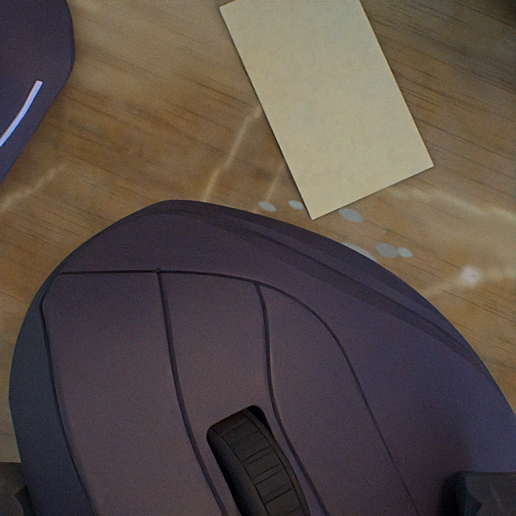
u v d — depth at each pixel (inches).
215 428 5.47
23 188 15.82
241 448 5.36
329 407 5.68
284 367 5.59
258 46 15.84
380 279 6.33
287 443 5.55
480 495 5.84
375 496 5.76
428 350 6.24
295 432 5.56
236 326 5.55
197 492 5.33
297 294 5.74
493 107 15.71
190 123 15.82
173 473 5.32
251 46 15.84
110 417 5.30
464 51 15.79
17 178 15.84
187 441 5.36
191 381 5.42
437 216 15.62
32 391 5.55
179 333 5.47
